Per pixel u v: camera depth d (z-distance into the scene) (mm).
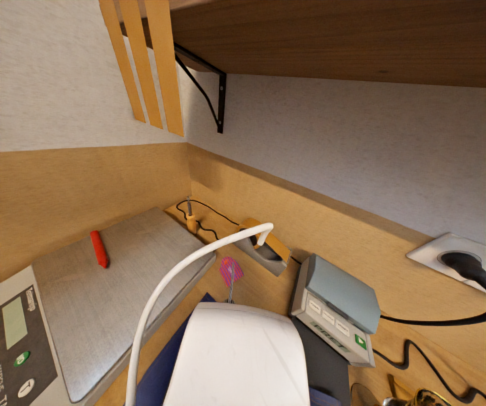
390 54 128
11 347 187
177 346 233
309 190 318
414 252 251
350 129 229
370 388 236
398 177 223
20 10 181
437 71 138
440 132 180
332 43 130
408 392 236
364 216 277
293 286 363
